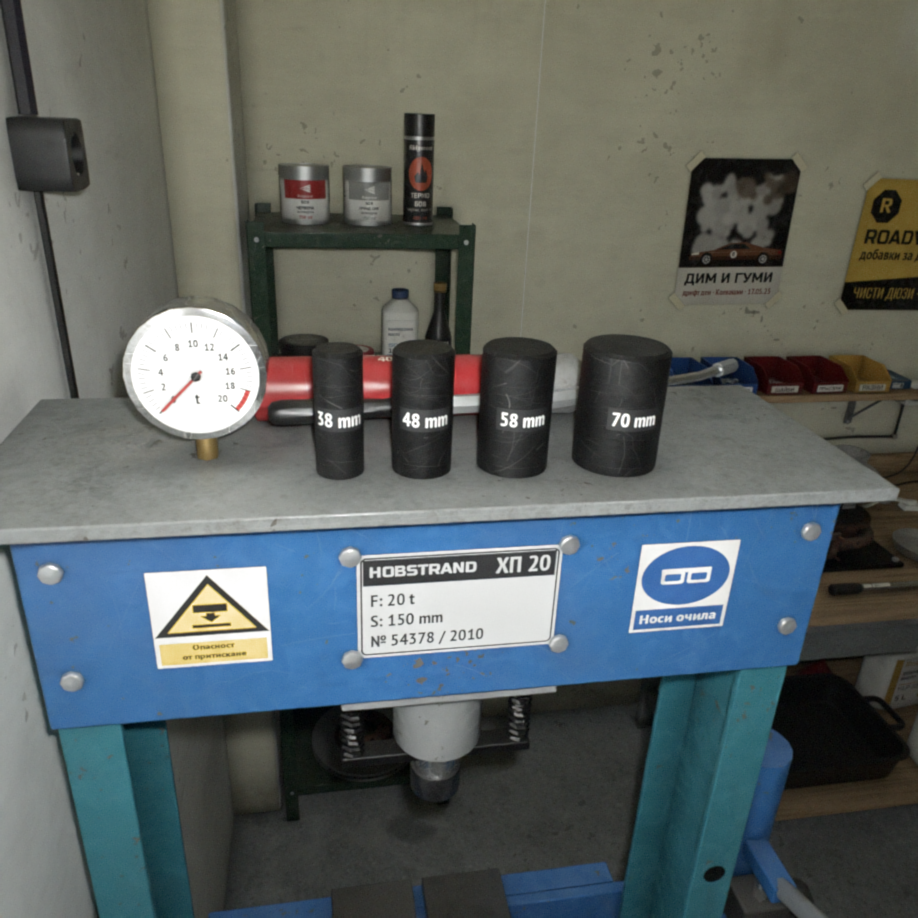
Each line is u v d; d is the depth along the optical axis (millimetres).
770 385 2084
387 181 1663
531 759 2434
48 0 853
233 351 584
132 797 698
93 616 602
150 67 1394
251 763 2127
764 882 893
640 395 602
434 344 600
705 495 606
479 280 1995
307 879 2028
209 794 1768
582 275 2036
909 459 2419
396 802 2264
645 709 2563
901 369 2320
